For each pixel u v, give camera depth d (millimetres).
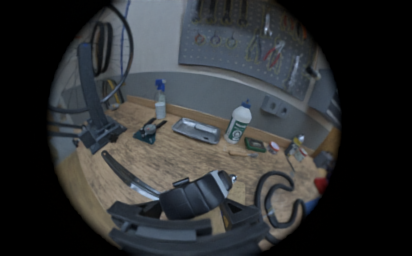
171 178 223
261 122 400
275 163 284
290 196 127
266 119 379
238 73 333
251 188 199
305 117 250
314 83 147
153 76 493
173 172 242
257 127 423
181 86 469
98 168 162
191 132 429
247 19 160
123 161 226
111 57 518
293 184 153
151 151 296
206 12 195
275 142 393
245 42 233
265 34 159
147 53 415
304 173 188
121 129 332
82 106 734
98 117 247
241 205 55
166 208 54
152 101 578
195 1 160
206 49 311
